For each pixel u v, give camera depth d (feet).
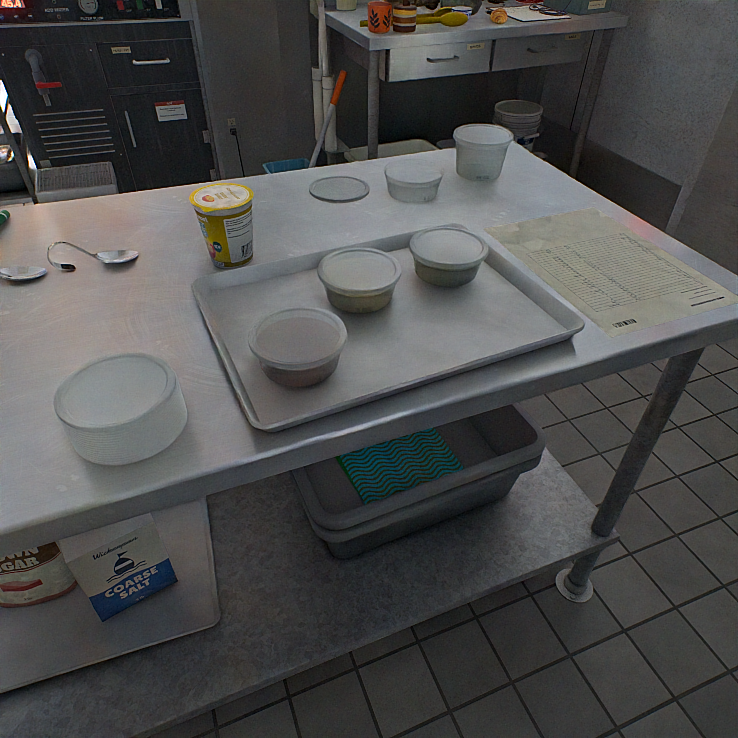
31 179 9.350
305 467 4.390
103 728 3.195
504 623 4.483
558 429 6.060
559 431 6.038
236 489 4.411
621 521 5.207
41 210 3.373
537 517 4.254
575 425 6.108
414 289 2.774
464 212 3.442
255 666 3.437
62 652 3.484
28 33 7.659
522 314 2.625
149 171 9.234
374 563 3.952
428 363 2.352
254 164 9.246
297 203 3.508
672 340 2.531
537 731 3.934
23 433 2.049
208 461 1.960
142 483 1.887
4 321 2.550
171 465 1.945
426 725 3.947
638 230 3.285
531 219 3.378
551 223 3.341
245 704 4.032
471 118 10.362
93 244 3.083
